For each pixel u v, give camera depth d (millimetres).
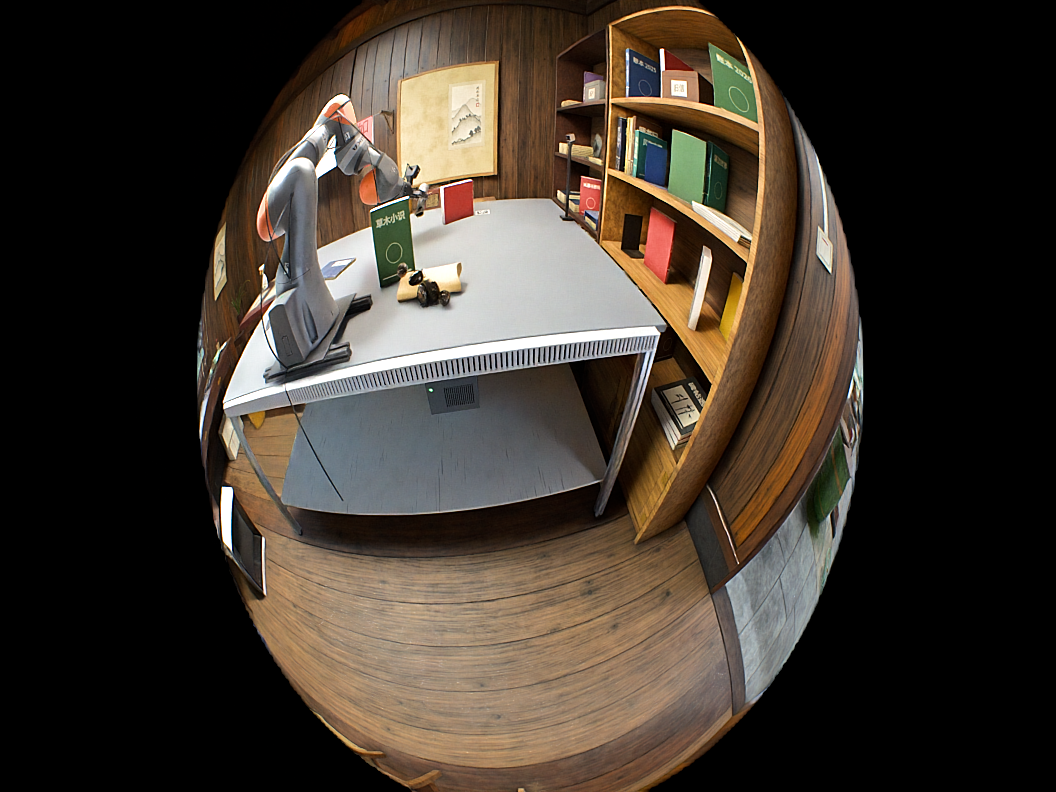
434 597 972
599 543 1176
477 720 609
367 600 879
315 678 394
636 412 883
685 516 1208
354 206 1717
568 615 958
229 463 925
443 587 1010
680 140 650
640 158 900
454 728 558
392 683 636
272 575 664
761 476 687
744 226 641
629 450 1201
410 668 719
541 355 626
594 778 339
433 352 589
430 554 1104
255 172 736
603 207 1197
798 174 264
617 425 1321
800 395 486
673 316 835
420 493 1057
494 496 1078
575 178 1905
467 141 1705
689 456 796
